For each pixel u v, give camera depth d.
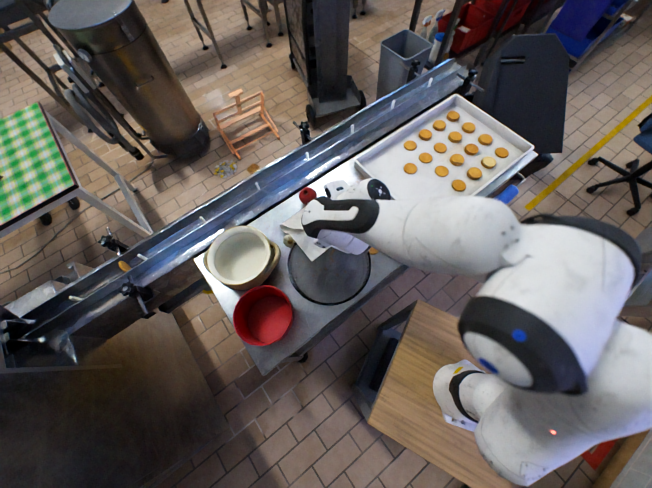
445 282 1.753
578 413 0.279
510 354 0.230
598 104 2.376
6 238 2.008
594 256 0.248
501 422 0.413
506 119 1.686
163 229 0.906
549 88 1.618
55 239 1.989
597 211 1.930
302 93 2.560
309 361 1.585
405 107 1.157
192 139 2.113
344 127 1.108
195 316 1.717
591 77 2.527
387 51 1.991
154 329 1.284
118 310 0.878
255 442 1.428
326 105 2.300
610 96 2.414
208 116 2.475
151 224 2.013
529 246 0.278
